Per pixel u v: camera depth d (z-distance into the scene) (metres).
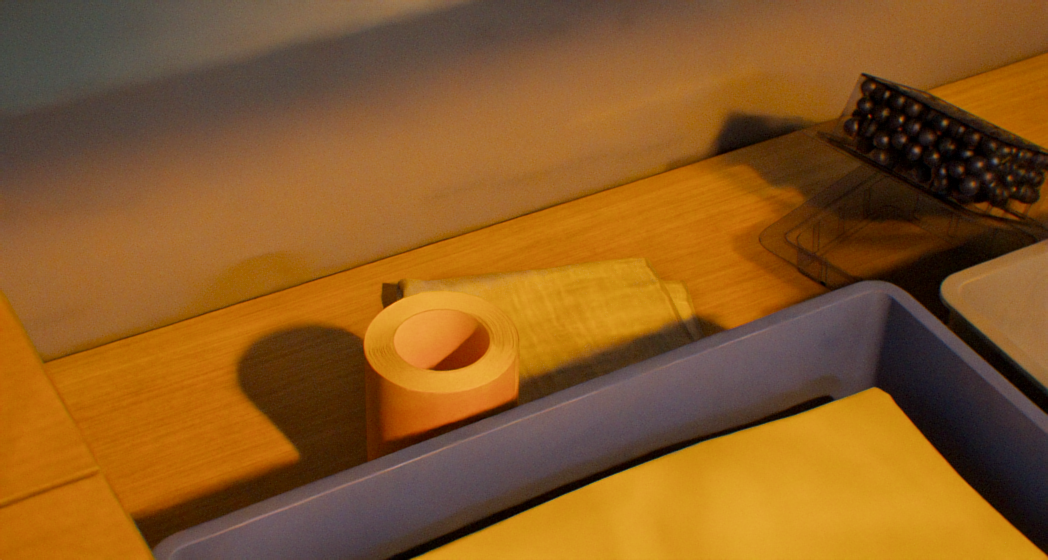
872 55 1.377
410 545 0.927
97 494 0.670
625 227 1.257
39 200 1.103
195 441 1.092
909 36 1.385
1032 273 1.037
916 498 0.926
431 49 1.179
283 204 1.190
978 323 0.986
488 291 1.173
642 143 1.314
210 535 0.859
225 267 1.196
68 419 0.698
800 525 0.909
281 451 1.088
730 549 0.896
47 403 0.704
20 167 1.085
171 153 1.128
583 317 1.169
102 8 0.214
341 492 0.886
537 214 1.266
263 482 1.069
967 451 0.981
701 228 1.259
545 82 1.239
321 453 1.087
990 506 0.929
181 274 1.183
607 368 1.136
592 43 1.240
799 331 0.993
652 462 0.939
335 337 1.165
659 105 1.301
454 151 1.234
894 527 0.909
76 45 0.215
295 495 0.879
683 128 1.325
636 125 1.301
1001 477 0.963
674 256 1.235
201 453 1.085
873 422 0.967
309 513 0.883
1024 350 1.070
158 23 0.218
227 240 1.185
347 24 0.231
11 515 0.661
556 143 1.274
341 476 0.889
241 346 1.156
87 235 1.132
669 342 1.159
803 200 1.285
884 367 1.023
